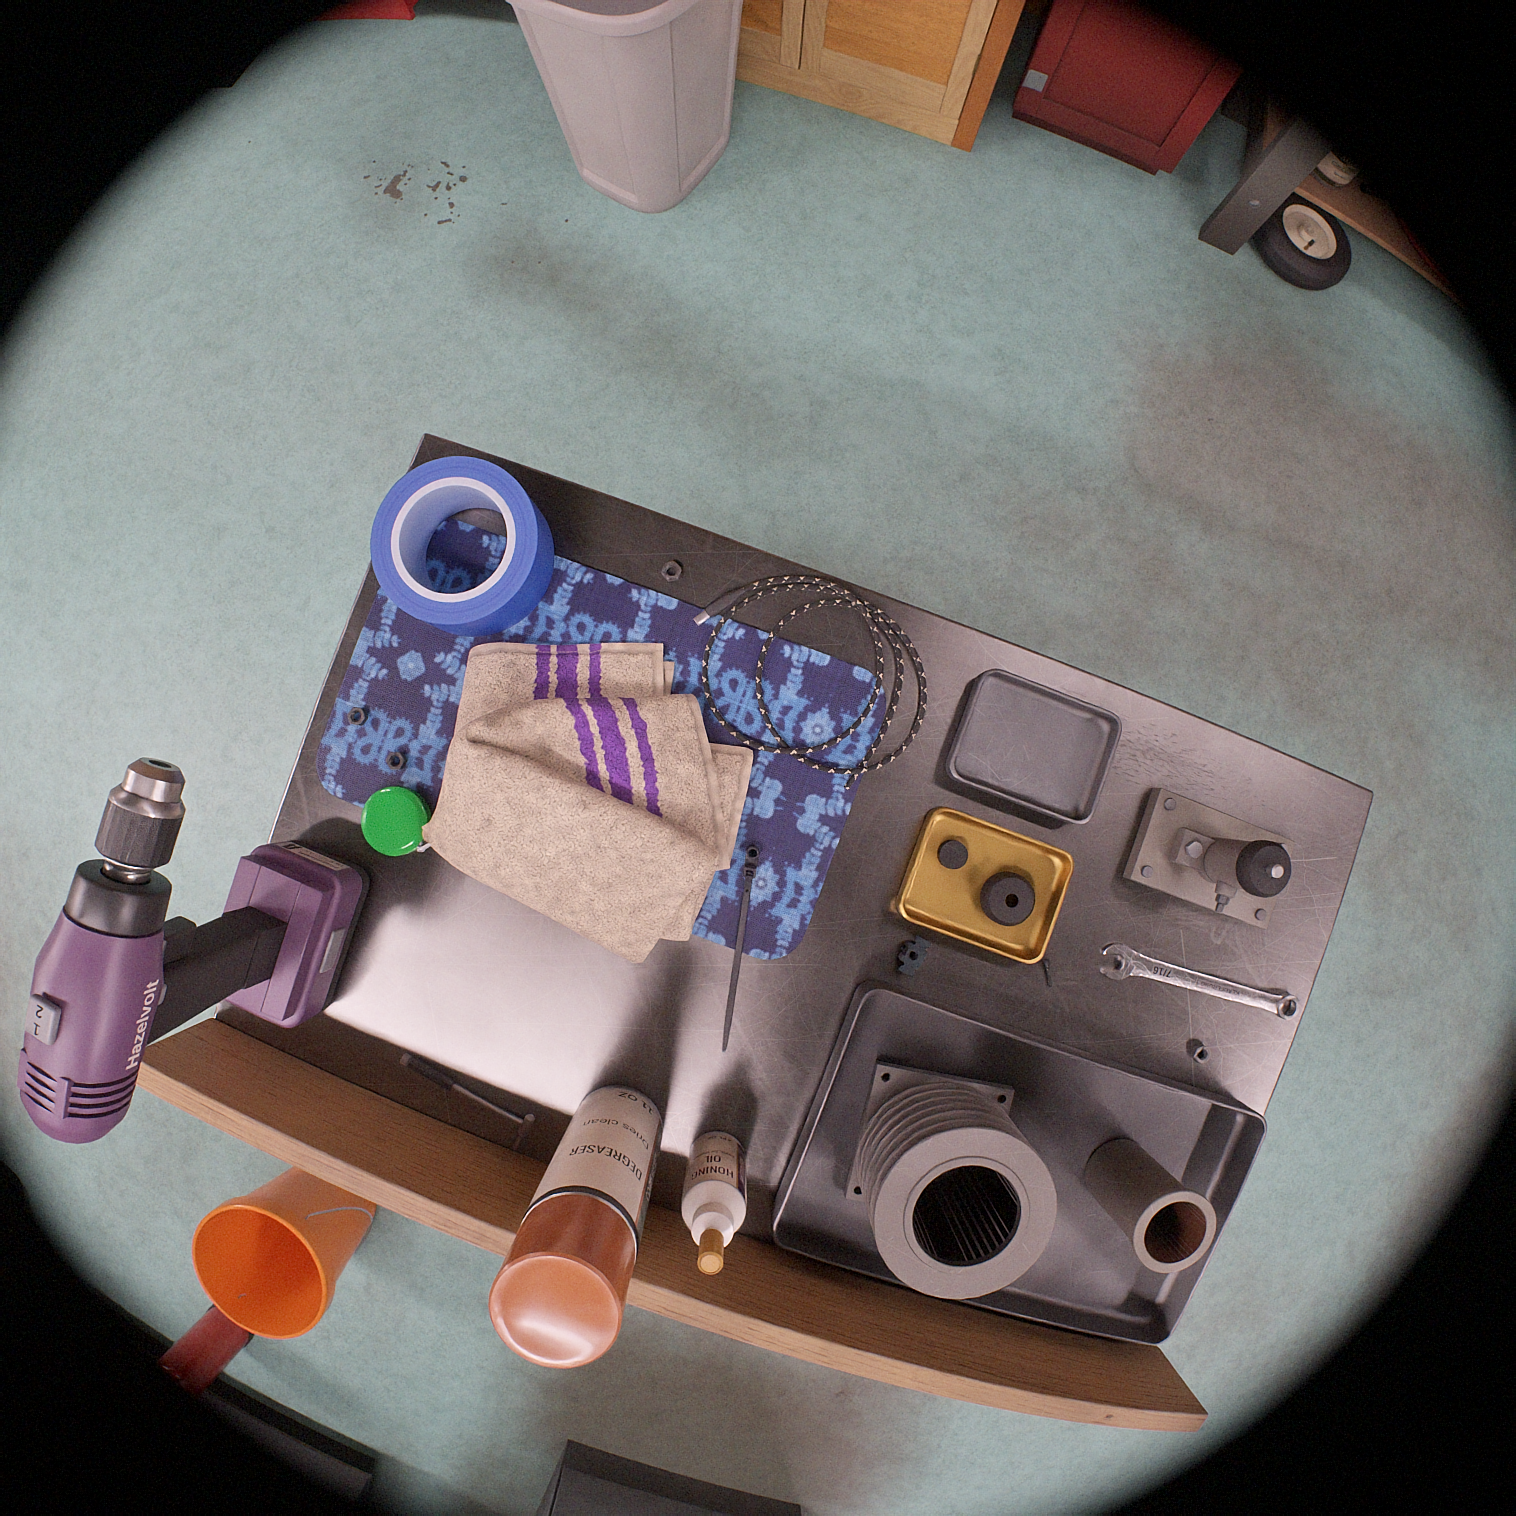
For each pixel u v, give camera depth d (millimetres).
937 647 534
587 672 522
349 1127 470
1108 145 1336
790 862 527
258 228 1420
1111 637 1389
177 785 327
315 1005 497
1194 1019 525
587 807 466
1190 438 1403
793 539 1395
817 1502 1329
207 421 1404
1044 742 529
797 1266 501
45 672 1387
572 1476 1231
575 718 485
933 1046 522
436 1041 525
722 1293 445
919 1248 418
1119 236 1418
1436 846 1376
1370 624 1391
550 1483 1301
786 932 525
